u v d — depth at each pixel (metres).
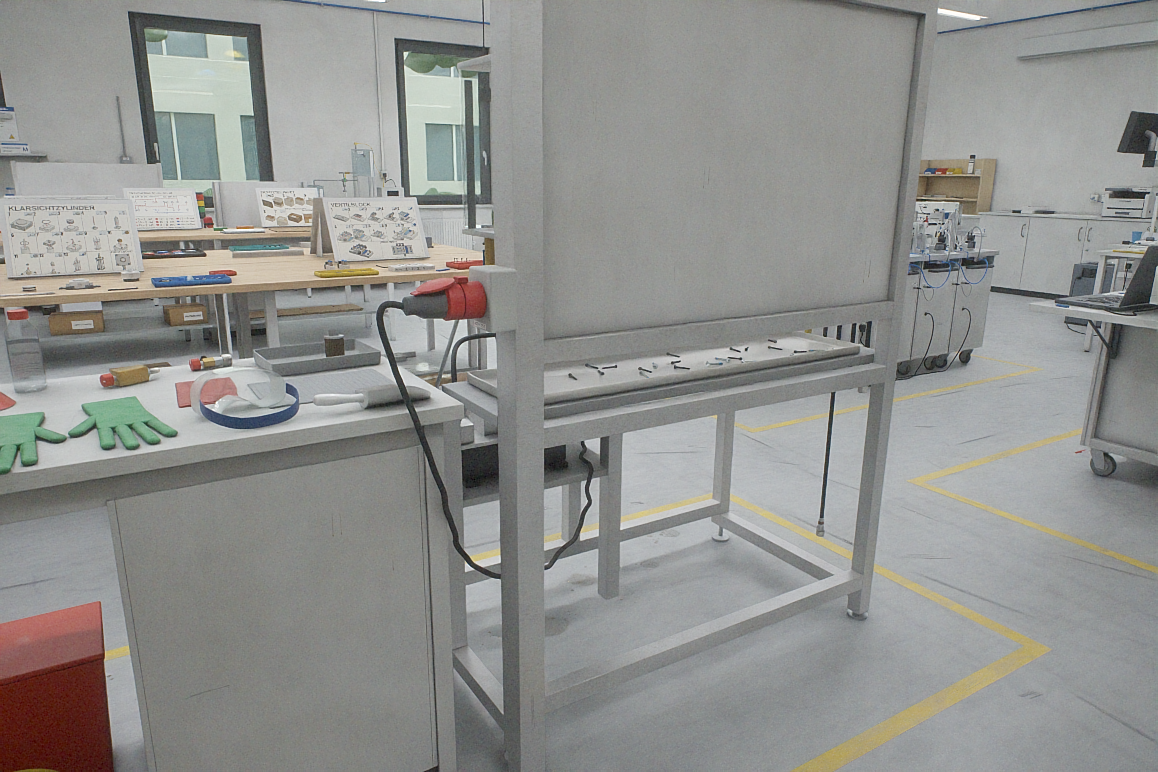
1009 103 9.153
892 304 2.089
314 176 8.750
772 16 1.687
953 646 2.213
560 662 2.125
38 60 7.252
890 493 3.285
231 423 1.309
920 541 2.852
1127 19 8.046
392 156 9.155
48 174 5.414
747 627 2.070
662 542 2.827
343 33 8.579
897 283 2.081
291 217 6.089
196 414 1.402
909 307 5.009
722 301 1.794
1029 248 8.724
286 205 6.095
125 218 3.261
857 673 2.089
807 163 1.838
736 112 1.694
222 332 4.303
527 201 1.385
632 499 3.201
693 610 2.385
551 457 2.129
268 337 3.103
